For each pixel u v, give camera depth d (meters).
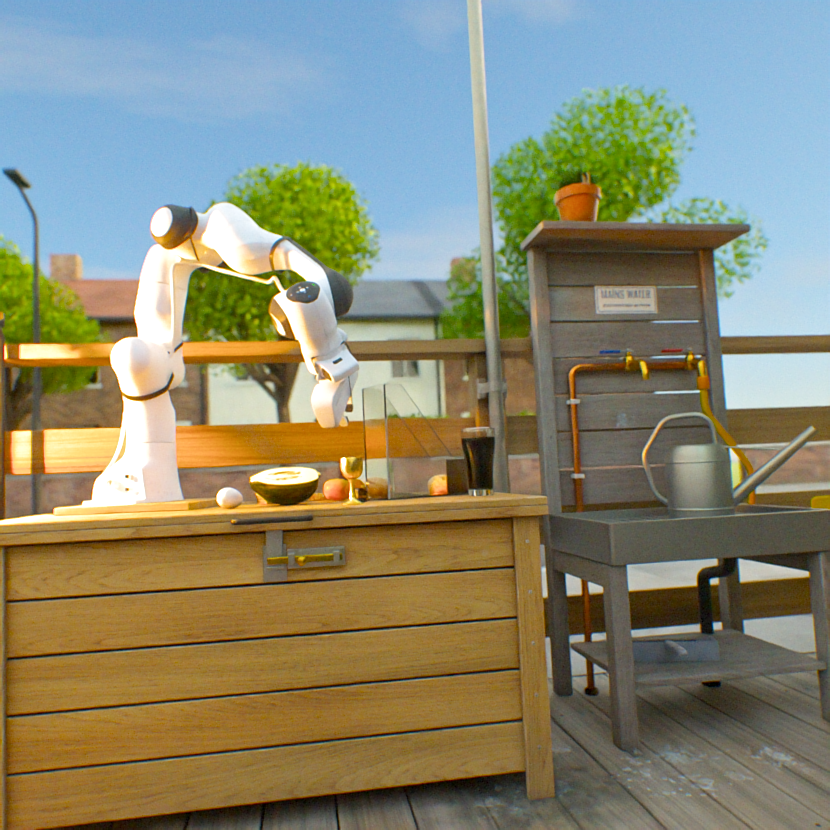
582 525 1.667
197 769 1.216
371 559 1.296
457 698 1.300
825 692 1.609
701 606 1.919
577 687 1.937
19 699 1.180
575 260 1.995
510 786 1.353
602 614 2.008
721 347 2.084
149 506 1.417
